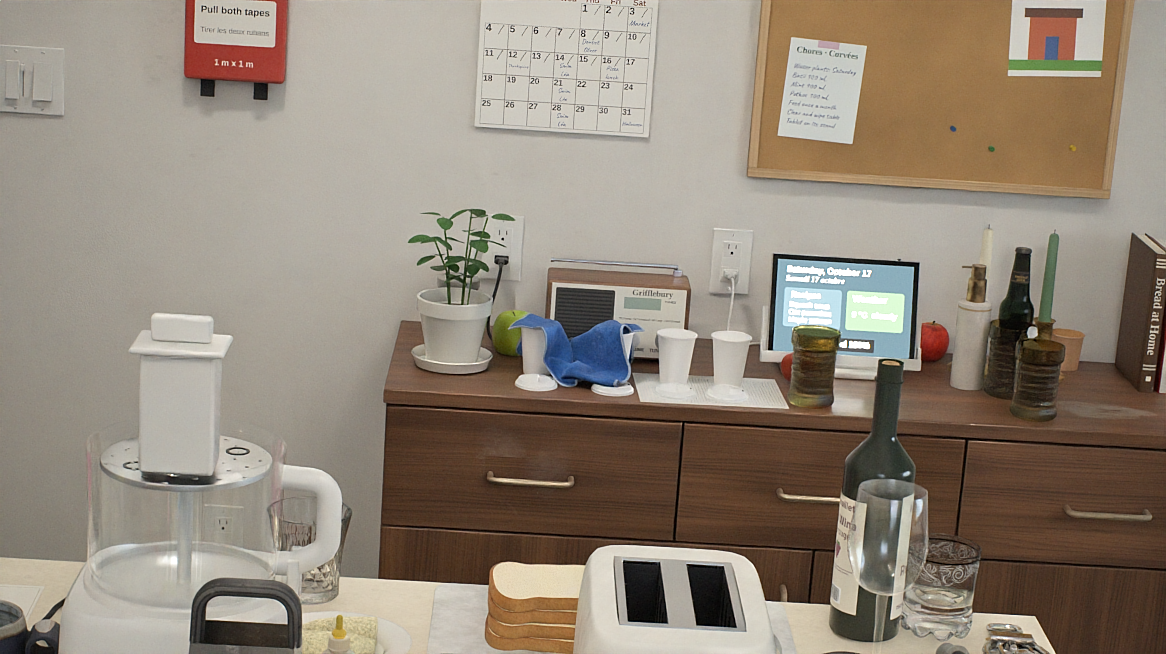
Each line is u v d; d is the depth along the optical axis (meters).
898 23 3.883
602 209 3.967
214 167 3.939
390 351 4.024
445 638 2.331
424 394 3.587
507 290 4.000
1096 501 3.648
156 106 3.911
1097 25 3.888
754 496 3.637
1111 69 3.908
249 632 1.888
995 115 3.924
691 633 1.912
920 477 3.633
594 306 3.806
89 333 4.008
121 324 4.005
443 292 3.766
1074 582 3.681
